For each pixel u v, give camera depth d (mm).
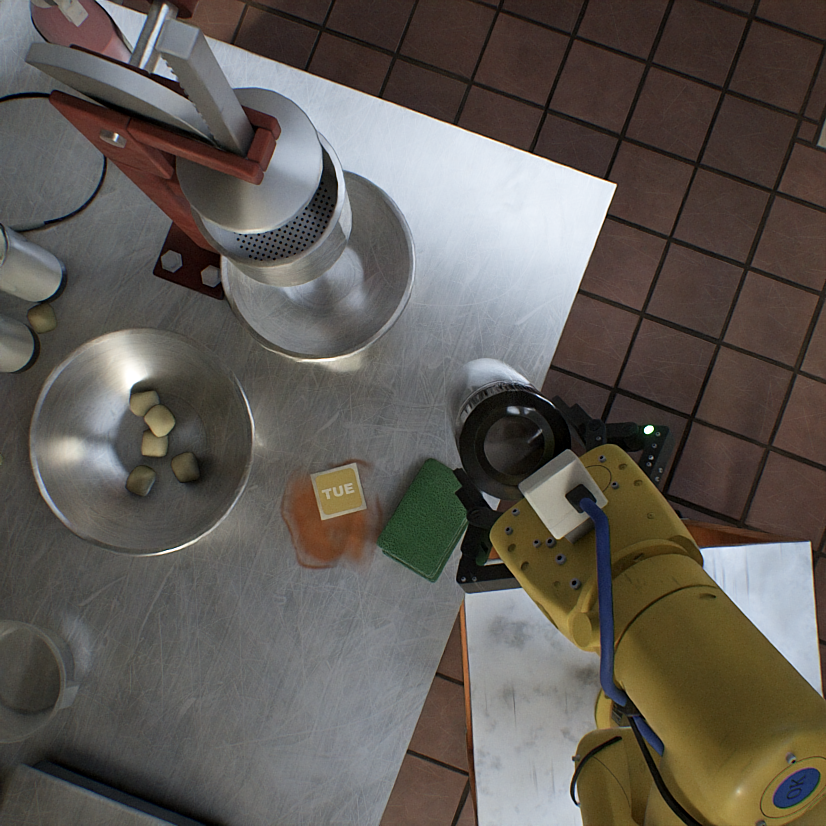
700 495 2044
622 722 1216
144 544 1098
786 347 2058
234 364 1170
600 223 1171
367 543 1156
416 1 2114
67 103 709
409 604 1151
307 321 1160
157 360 1143
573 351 2065
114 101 703
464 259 1171
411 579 1153
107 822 1081
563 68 2099
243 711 1148
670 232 2077
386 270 1152
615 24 2101
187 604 1156
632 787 998
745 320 2062
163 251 1167
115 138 730
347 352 1106
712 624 548
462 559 699
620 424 706
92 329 1175
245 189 751
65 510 1100
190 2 735
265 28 2115
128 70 668
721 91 2091
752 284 2066
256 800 1142
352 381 1166
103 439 1161
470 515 713
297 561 1156
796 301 2062
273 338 1119
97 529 1106
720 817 518
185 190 756
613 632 565
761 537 1417
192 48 546
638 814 1001
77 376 1122
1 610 1159
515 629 1319
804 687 517
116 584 1159
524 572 647
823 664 2021
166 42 545
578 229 1171
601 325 2067
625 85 2093
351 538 1156
